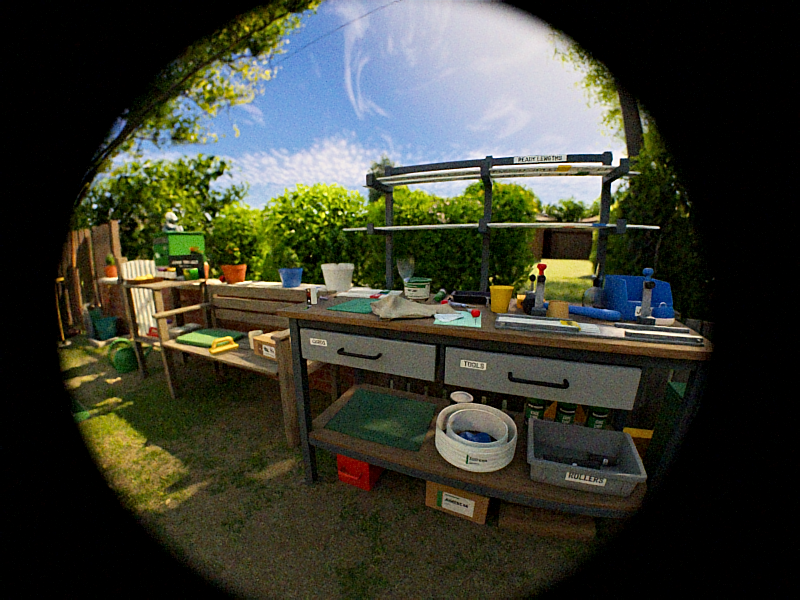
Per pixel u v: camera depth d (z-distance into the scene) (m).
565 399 0.720
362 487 1.188
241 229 5.532
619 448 0.933
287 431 1.438
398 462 1.009
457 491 1.019
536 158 1.073
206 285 2.184
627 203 3.188
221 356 1.564
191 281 2.054
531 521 0.948
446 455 0.993
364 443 1.101
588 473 0.780
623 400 0.660
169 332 2.089
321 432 1.169
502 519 0.970
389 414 1.290
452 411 1.189
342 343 0.968
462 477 0.919
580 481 0.802
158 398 1.858
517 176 1.084
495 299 0.957
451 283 4.636
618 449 0.935
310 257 4.630
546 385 0.694
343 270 1.835
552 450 1.012
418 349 0.860
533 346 0.747
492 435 1.122
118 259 2.986
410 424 1.214
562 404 1.073
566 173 0.991
